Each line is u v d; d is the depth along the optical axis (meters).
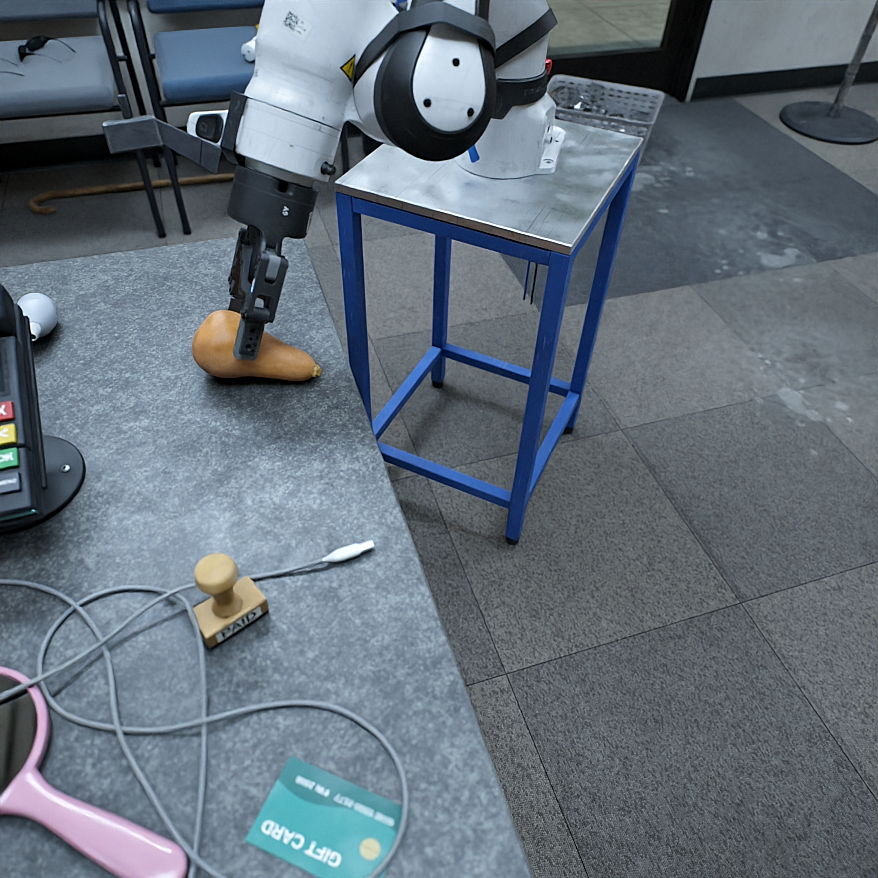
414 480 1.600
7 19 2.112
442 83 0.550
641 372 1.886
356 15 0.592
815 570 1.469
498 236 1.016
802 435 1.742
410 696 0.496
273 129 0.601
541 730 1.222
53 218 2.322
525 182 1.095
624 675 1.296
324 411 0.689
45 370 0.717
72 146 2.533
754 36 3.070
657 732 1.226
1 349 0.550
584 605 1.394
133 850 0.415
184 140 0.603
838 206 2.558
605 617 1.377
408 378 1.636
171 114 2.565
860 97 3.295
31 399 0.564
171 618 0.532
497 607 1.384
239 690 0.495
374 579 0.561
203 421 0.675
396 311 2.035
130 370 0.721
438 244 1.519
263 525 0.593
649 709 1.254
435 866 0.425
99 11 1.830
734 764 1.193
